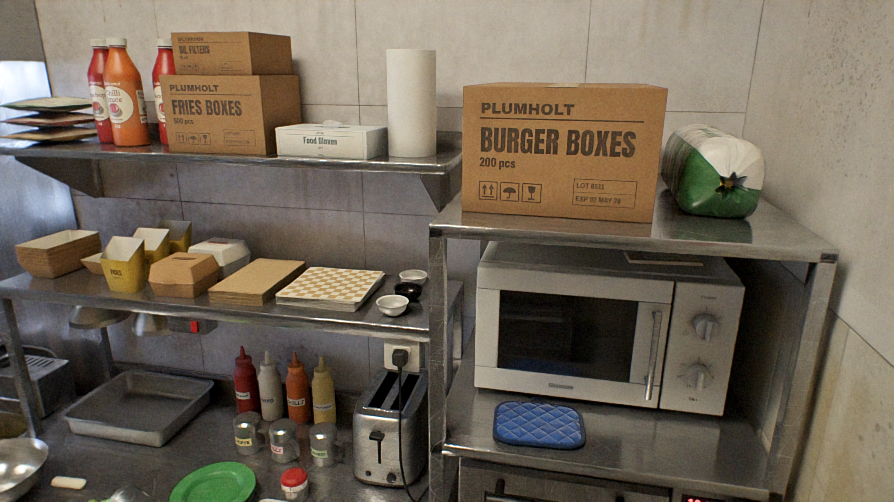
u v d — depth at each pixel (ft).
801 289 2.926
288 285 4.432
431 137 4.035
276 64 4.246
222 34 3.947
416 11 4.311
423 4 4.286
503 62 4.288
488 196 2.963
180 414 5.033
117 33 4.888
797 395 2.634
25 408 4.946
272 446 4.709
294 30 4.554
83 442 4.981
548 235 2.660
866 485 2.218
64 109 4.559
